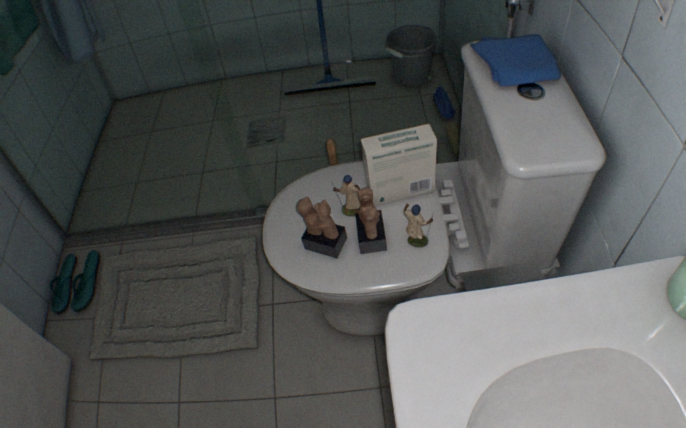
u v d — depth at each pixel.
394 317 0.498
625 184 0.747
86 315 1.378
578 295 0.512
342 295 0.995
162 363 1.298
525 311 0.501
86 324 1.357
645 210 0.693
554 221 0.889
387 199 1.093
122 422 1.173
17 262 1.231
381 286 0.987
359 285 0.985
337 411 1.240
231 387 1.268
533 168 0.746
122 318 1.370
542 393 0.528
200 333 1.355
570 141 0.778
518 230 0.894
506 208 0.845
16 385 0.946
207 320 1.383
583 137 0.784
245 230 1.597
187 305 1.410
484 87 0.859
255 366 1.311
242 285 1.454
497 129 0.797
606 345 0.477
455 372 0.462
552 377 0.512
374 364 1.325
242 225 1.606
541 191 0.803
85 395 1.209
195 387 1.261
